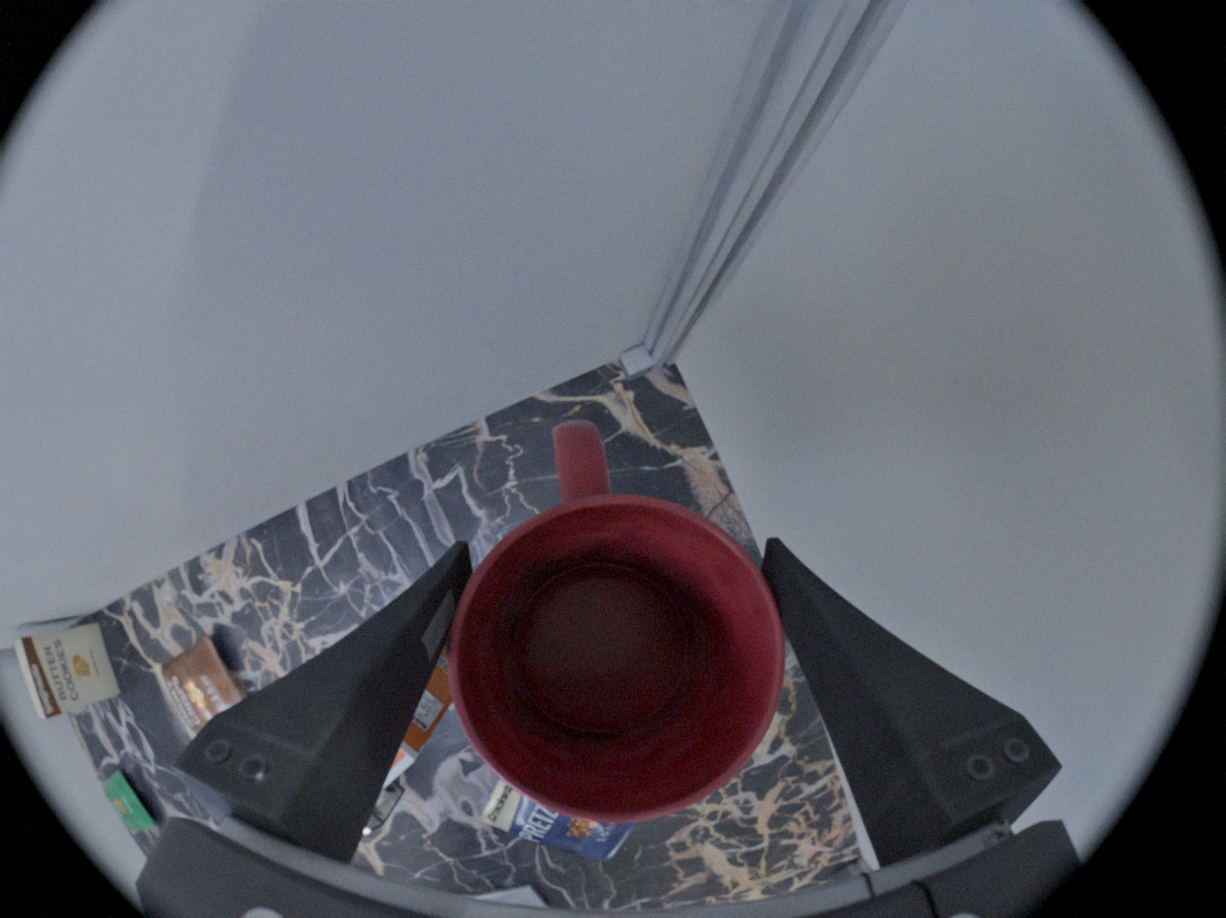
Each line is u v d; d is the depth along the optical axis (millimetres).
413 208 149
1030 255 87
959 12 61
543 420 491
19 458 104
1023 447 115
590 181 179
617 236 237
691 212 240
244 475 307
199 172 81
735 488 476
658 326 405
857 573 275
